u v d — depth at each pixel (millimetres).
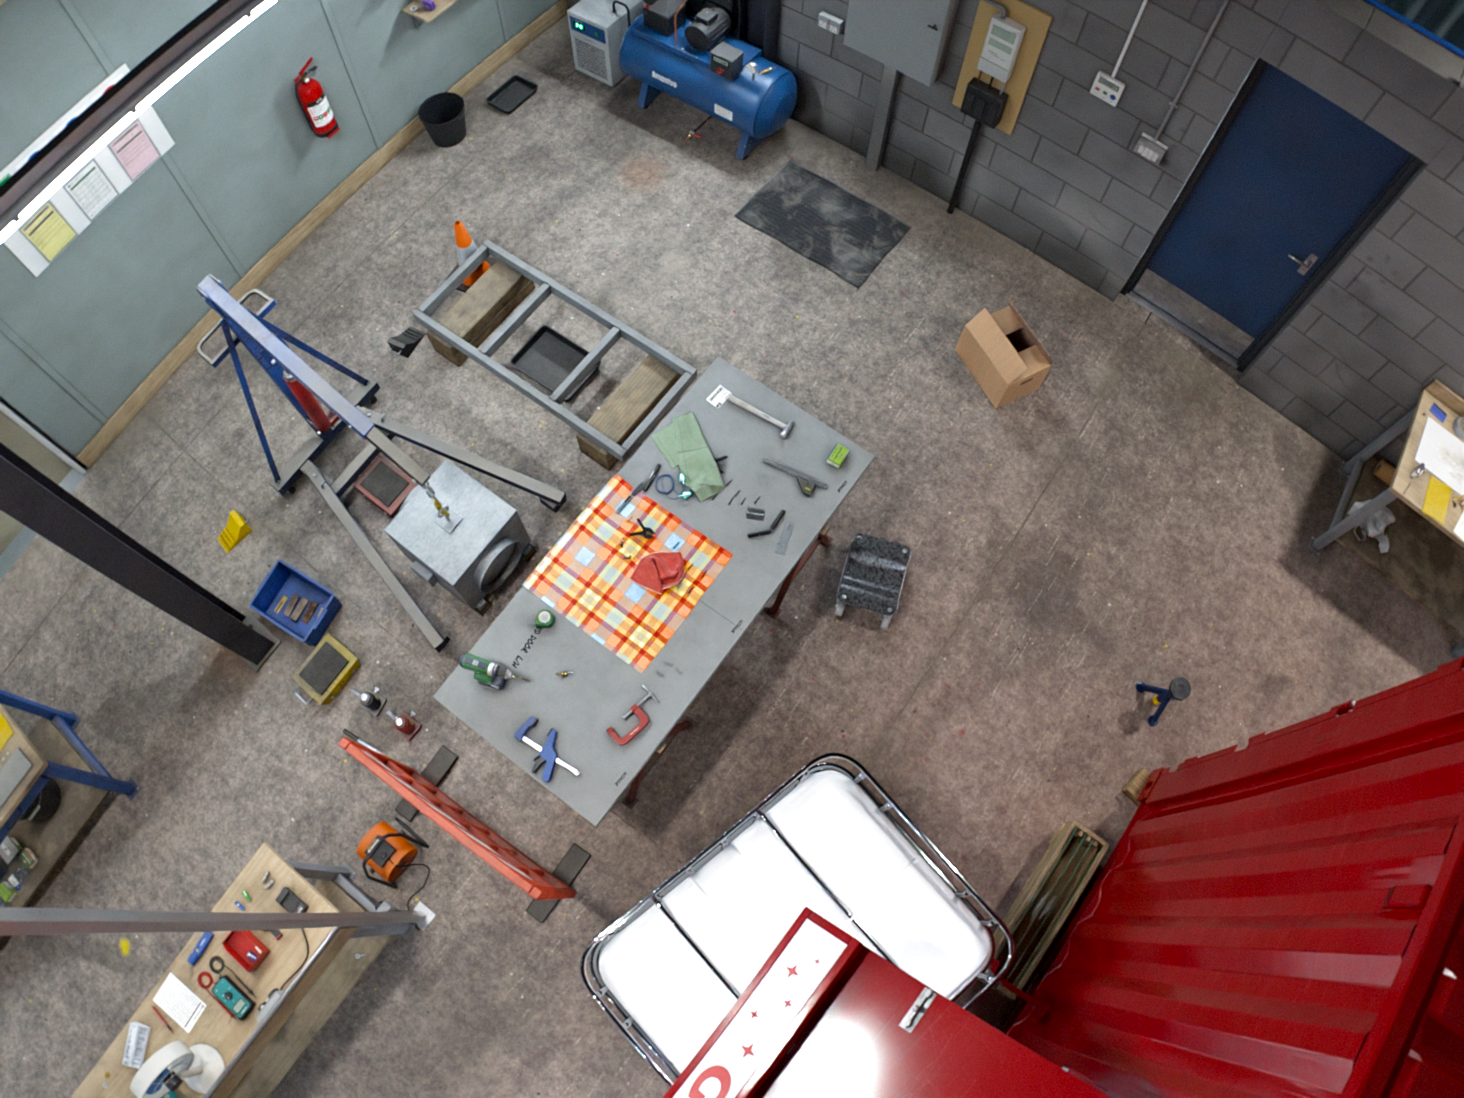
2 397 4221
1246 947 2552
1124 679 4727
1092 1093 2116
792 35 5391
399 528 4420
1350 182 3965
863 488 5082
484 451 5125
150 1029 3200
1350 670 4746
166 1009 3233
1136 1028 2898
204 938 3327
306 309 5456
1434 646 4798
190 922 2161
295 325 5415
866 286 5549
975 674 4730
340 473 5068
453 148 5920
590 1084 3995
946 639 4794
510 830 4418
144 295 4757
